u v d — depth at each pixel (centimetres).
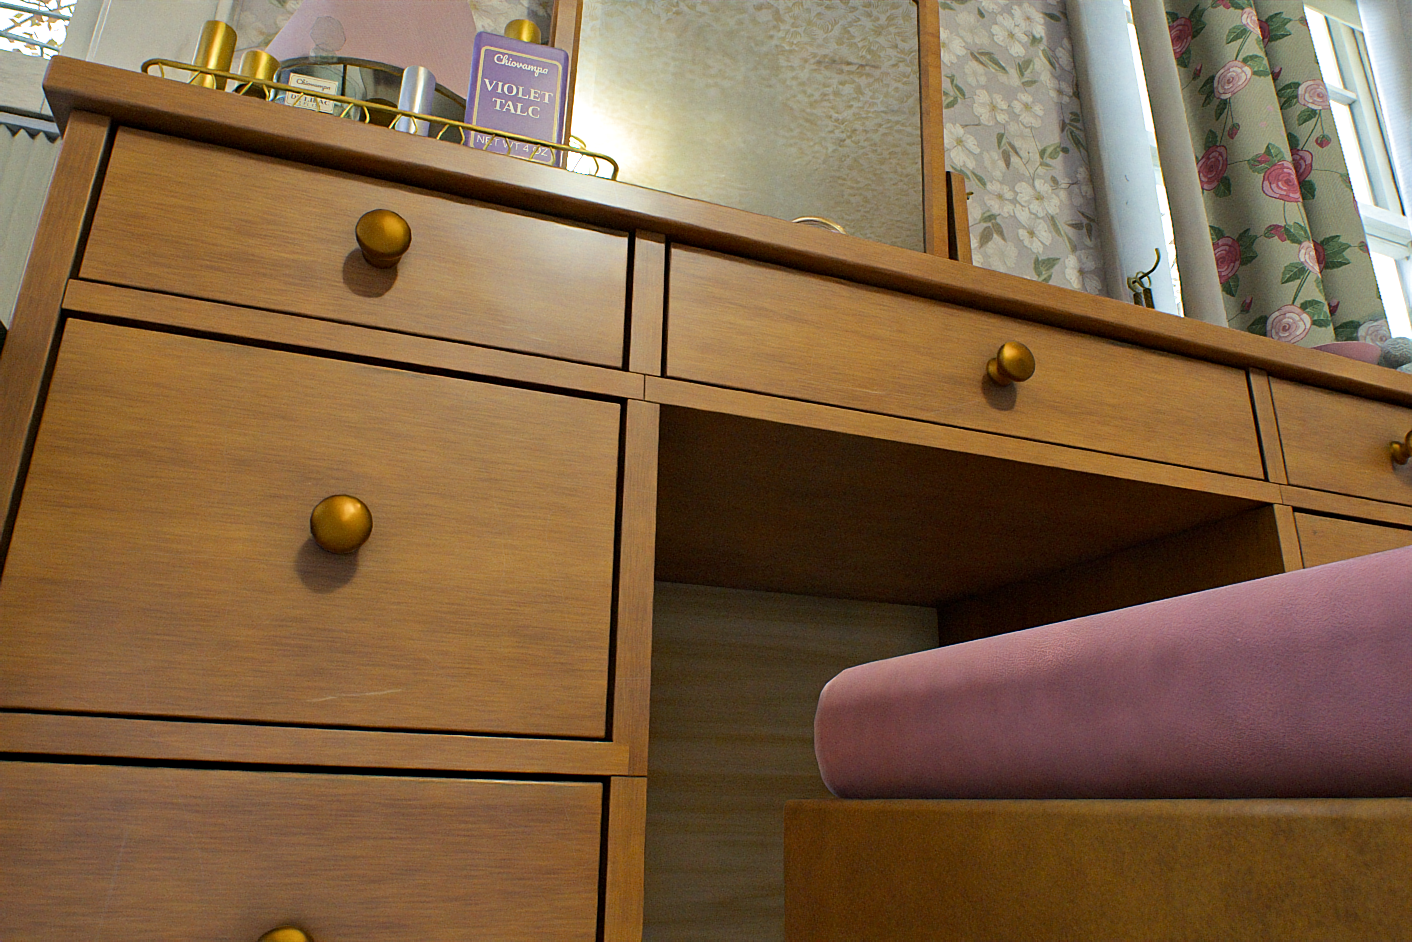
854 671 34.8
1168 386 68.2
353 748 42.6
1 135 96.4
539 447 50.1
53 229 44.7
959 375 61.6
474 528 47.6
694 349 55.2
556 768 45.5
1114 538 78.1
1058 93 147.8
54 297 43.8
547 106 58.7
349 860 41.3
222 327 46.1
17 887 36.9
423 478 47.5
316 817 41.4
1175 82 120.7
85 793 38.7
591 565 49.2
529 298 52.5
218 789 40.4
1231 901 19.1
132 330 44.7
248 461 44.8
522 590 47.6
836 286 60.2
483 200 53.9
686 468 63.6
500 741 44.9
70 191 45.5
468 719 44.8
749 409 55.2
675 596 96.4
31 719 38.7
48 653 39.7
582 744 46.2
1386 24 169.7
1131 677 22.7
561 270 53.7
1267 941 18.3
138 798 39.3
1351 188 117.3
